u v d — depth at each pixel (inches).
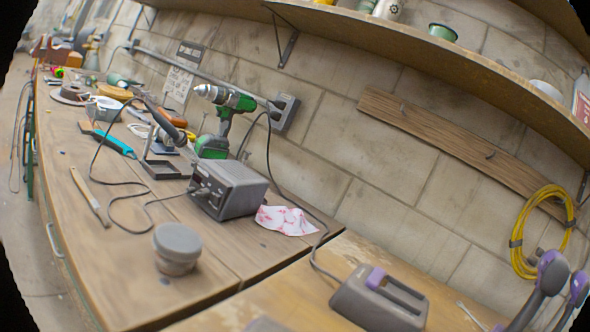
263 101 37.30
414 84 29.24
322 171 34.46
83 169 17.42
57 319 24.66
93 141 22.44
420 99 28.98
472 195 26.36
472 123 26.30
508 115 24.24
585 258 17.17
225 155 34.78
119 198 17.02
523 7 21.18
